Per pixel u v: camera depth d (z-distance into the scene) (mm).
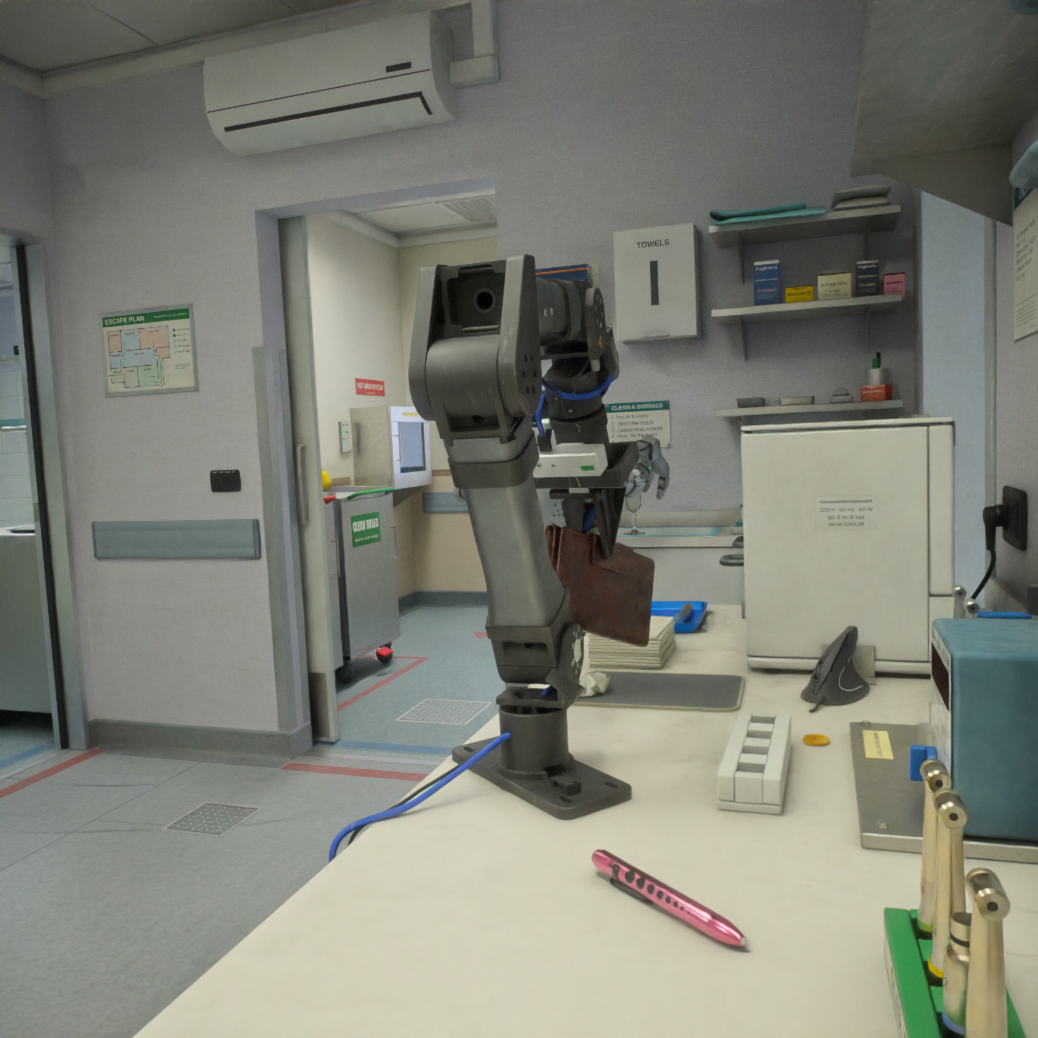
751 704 993
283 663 3472
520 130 2982
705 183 2813
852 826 678
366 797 3095
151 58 3362
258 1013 483
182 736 3659
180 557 3557
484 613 6343
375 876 633
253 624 3501
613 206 2910
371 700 4284
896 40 924
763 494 1092
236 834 2839
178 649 3626
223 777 3346
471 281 707
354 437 5912
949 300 2358
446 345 670
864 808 681
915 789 712
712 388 2866
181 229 3433
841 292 2570
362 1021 473
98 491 3677
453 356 661
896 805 683
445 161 3074
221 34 3297
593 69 2888
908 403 2690
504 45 2971
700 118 2799
